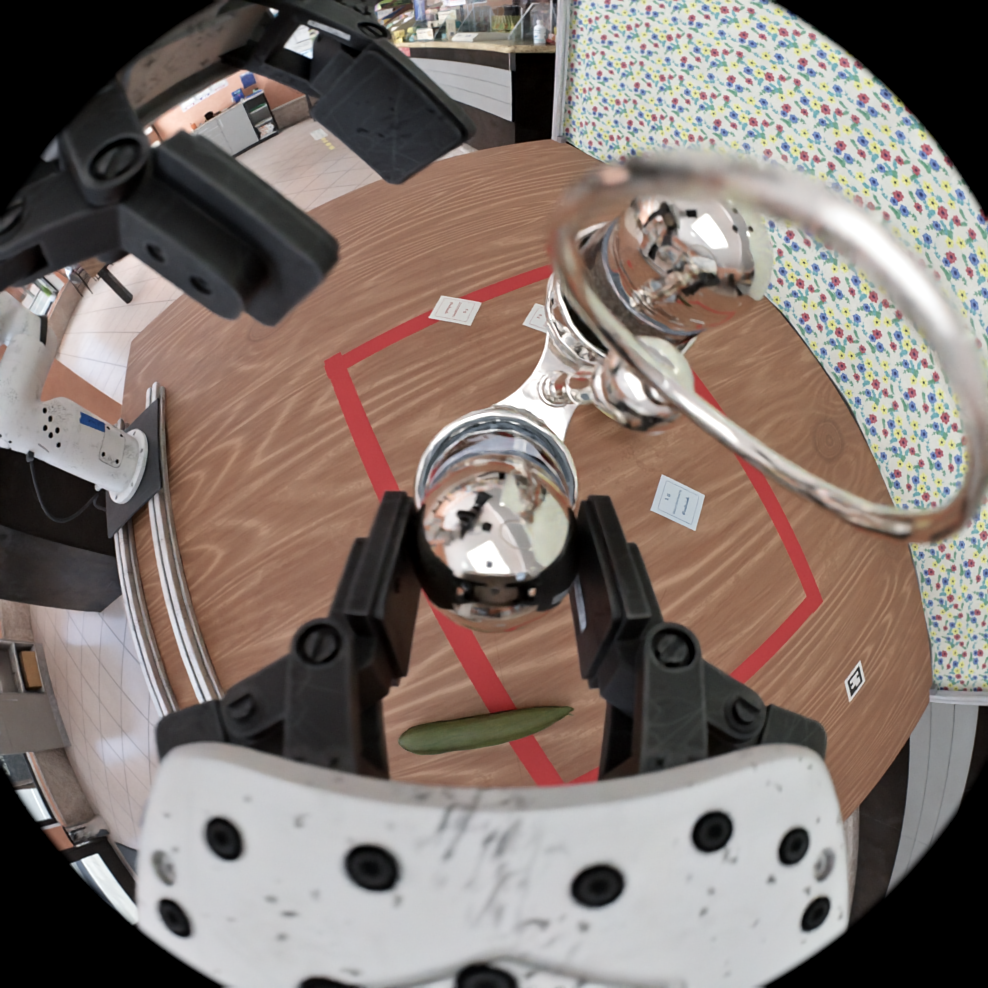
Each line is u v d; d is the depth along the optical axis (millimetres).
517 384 433
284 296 52
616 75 360
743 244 54
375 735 64
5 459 401
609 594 69
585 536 90
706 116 306
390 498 90
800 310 428
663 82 306
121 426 433
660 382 51
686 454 403
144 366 499
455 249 507
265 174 2273
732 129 289
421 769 321
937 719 242
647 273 72
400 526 84
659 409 56
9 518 399
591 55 342
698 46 179
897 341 266
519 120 962
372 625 65
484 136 1204
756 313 465
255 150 2699
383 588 69
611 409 59
